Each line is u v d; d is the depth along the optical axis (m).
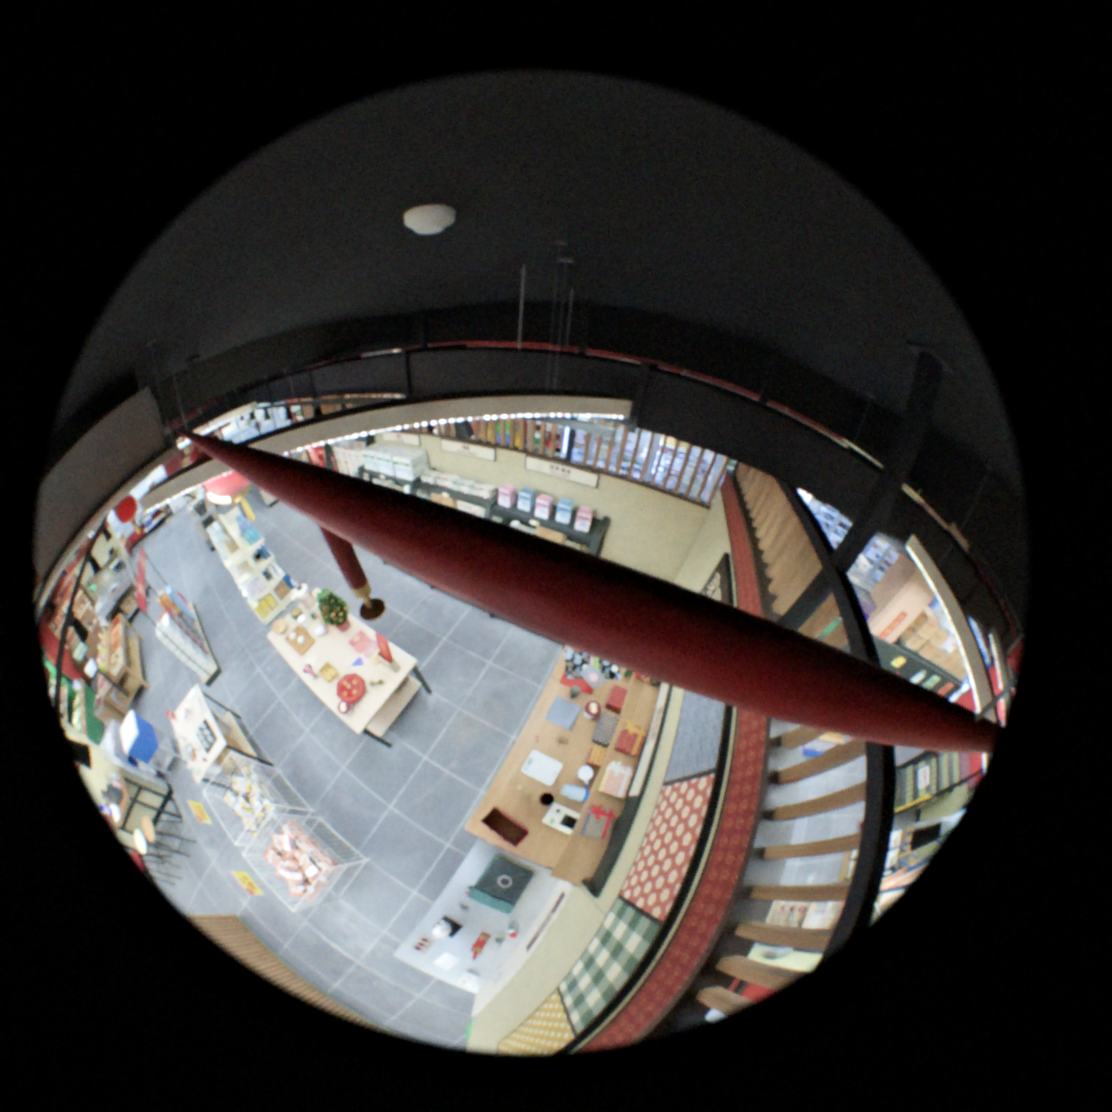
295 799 1.575
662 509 2.150
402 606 3.501
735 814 0.411
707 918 0.203
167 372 0.459
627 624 0.099
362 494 0.142
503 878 0.995
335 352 1.670
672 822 0.600
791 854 0.197
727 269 0.380
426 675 2.856
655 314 1.428
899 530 0.584
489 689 2.810
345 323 1.586
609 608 0.101
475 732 2.461
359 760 2.069
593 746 1.584
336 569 3.874
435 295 1.274
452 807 1.899
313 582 3.640
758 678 0.082
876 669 0.068
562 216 0.320
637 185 0.161
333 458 3.555
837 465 0.672
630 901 0.437
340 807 1.672
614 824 1.001
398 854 1.472
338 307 1.027
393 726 2.393
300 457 7.269
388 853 1.457
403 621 3.336
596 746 1.576
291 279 0.394
